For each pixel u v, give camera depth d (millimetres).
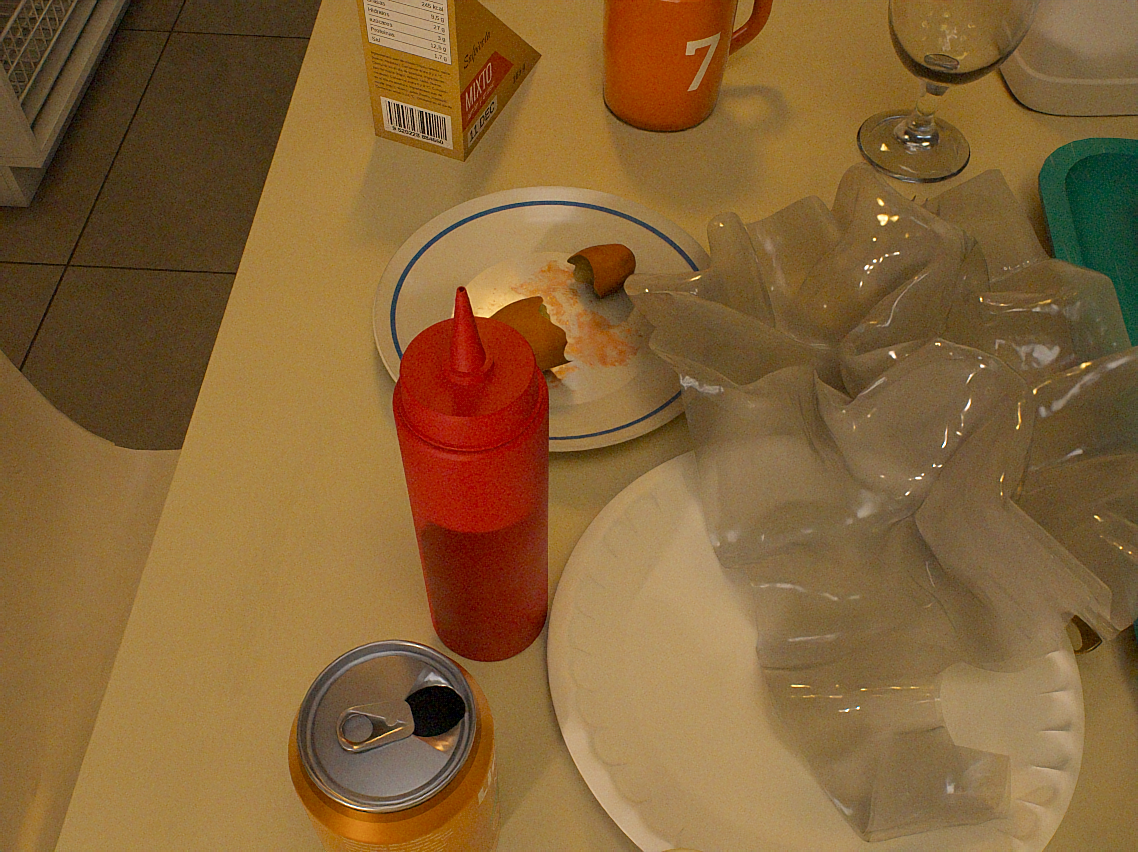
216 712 466
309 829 438
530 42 762
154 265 1654
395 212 655
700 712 468
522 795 448
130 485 906
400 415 367
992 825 434
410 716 349
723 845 427
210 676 475
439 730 434
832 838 436
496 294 609
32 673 813
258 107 1887
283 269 624
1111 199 671
